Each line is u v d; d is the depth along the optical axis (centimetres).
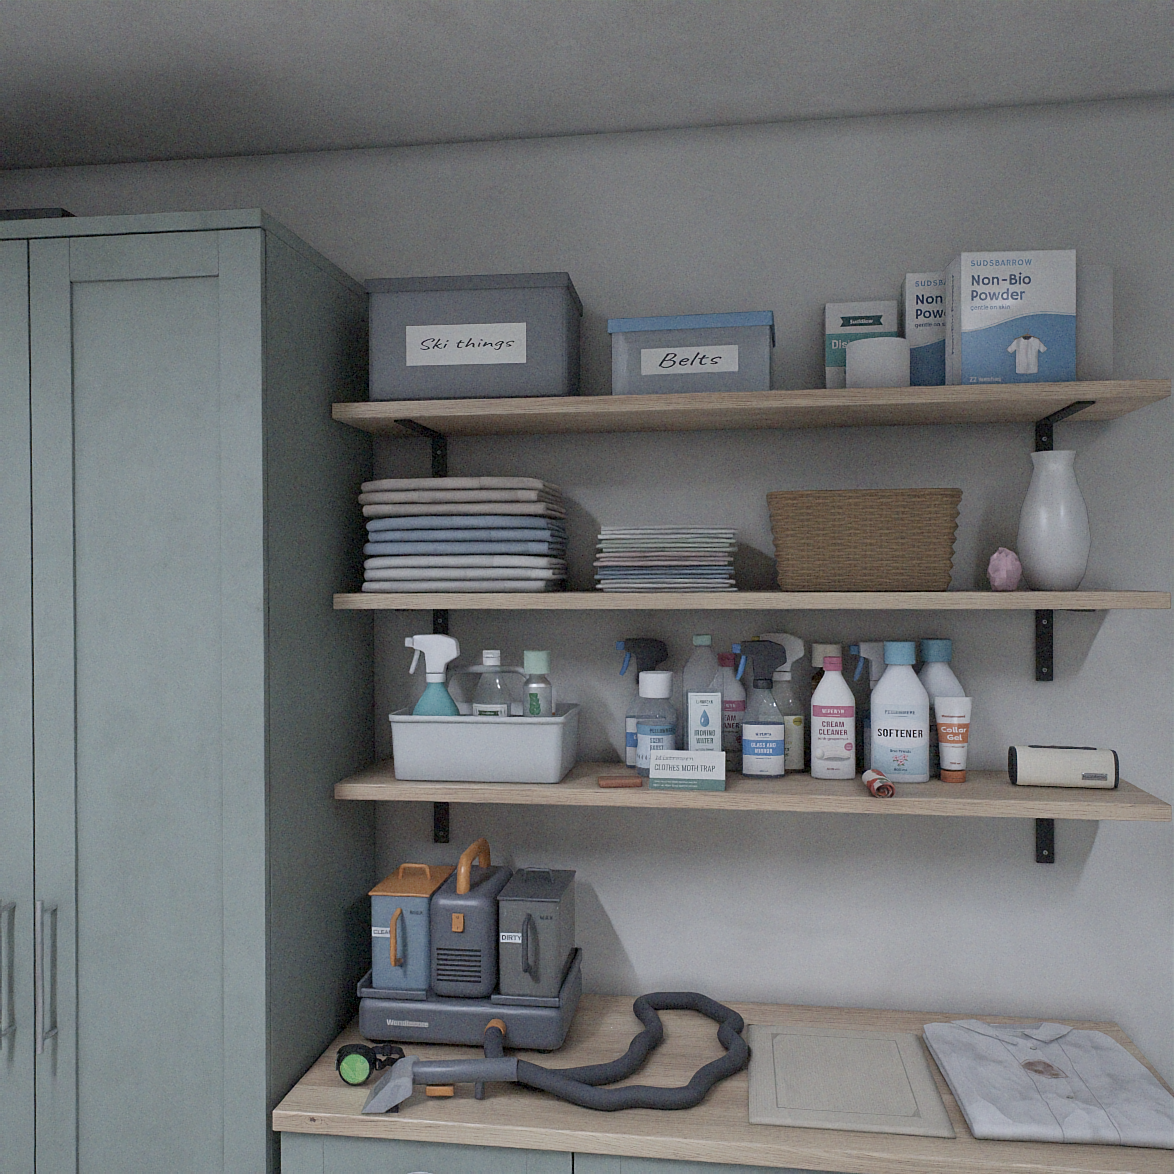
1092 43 180.8
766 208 211.4
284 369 179.9
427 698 199.7
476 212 219.7
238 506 172.5
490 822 220.4
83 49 181.1
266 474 173.3
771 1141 160.8
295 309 184.5
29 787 178.1
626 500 215.8
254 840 172.6
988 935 206.6
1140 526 202.1
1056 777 188.1
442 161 220.6
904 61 186.4
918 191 207.3
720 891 213.8
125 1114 177.0
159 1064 176.1
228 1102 173.6
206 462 174.0
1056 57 185.5
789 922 212.0
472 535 194.6
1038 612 204.1
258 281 171.6
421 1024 191.7
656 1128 164.7
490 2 166.4
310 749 190.2
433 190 221.0
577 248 216.8
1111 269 192.2
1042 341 183.0
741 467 212.5
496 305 193.3
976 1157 156.5
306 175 224.8
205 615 174.3
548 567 194.2
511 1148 167.0
